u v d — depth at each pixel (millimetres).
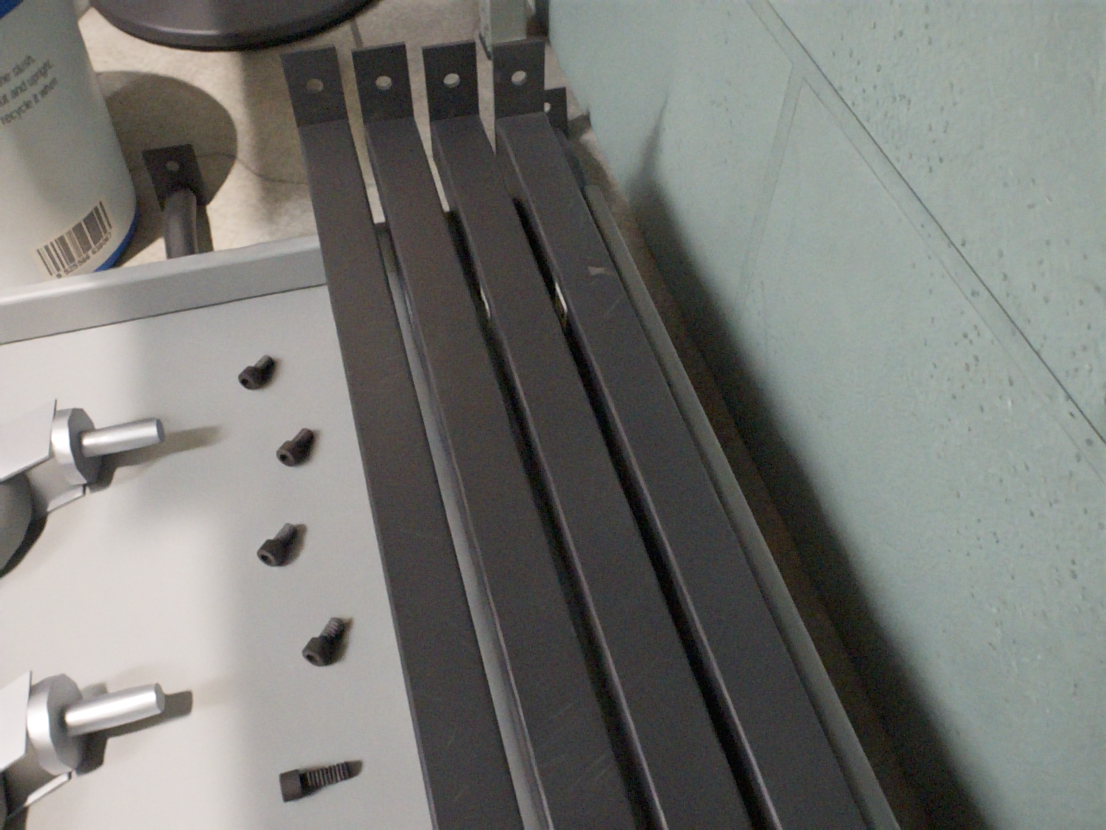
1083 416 255
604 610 303
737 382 492
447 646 295
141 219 598
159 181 590
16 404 414
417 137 446
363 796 318
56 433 368
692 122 477
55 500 383
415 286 388
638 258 583
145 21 698
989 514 305
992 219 273
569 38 664
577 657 294
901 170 312
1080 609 272
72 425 374
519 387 358
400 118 456
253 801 317
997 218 271
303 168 630
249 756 325
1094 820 286
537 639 297
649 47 514
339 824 313
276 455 394
